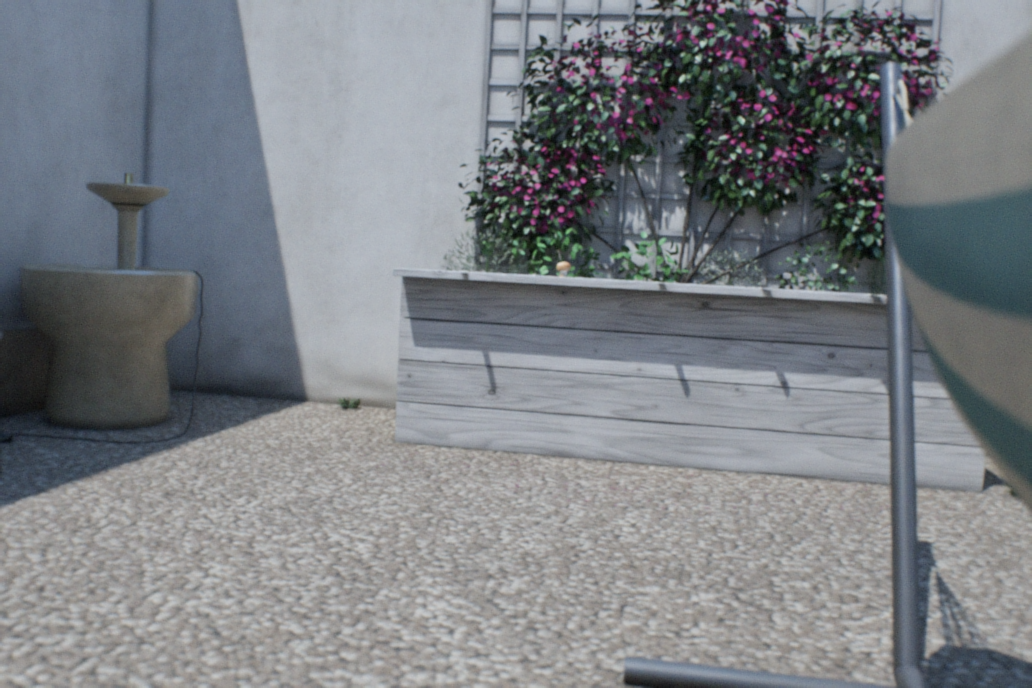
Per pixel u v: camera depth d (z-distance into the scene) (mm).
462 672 1575
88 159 3938
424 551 2213
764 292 3120
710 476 3180
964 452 3140
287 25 4192
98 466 2855
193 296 3569
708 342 3262
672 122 3921
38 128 3620
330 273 4237
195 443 3266
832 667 1667
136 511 2404
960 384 787
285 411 4007
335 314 4247
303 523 2385
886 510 2829
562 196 4034
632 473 3166
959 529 2647
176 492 2610
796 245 3881
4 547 2063
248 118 4254
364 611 1821
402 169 4147
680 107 3923
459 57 4068
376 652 1635
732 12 3825
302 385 4298
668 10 3884
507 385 3395
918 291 911
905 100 1856
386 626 1753
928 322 884
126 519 2329
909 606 1563
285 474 2892
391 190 4162
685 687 1536
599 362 3332
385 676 1543
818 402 3212
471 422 3428
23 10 3487
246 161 4270
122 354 3406
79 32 3817
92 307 3263
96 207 4016
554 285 3341
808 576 2171
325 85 4181
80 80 3848
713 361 3263
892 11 3752
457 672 1574
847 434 3202
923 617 1936
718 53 3737
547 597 1952
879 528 2620
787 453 3242
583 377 3346
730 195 3780
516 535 2382
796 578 2152
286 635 1685
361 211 4192
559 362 3357
